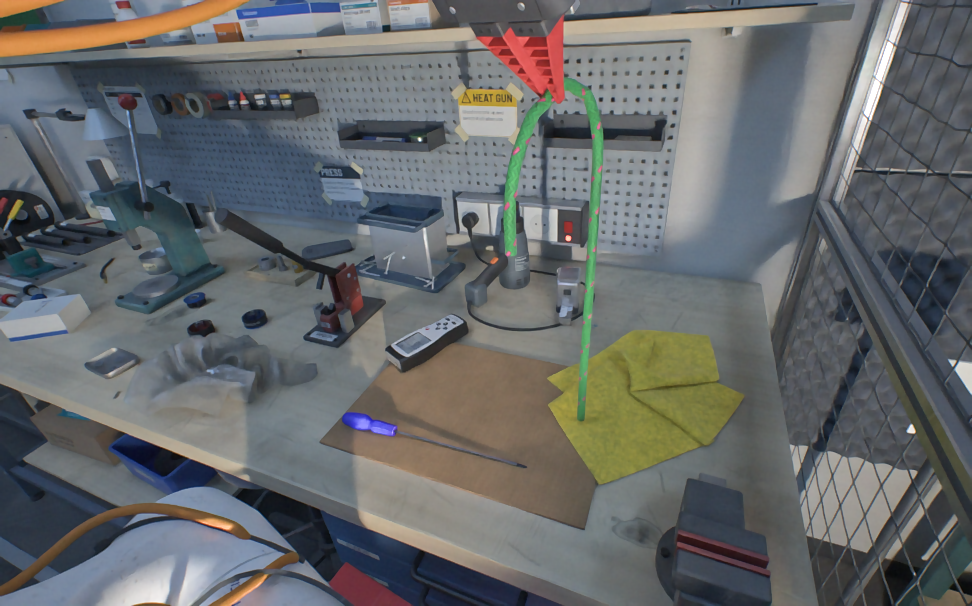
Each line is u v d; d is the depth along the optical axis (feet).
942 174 2.721
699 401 2.457
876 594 4.244
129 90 4.878
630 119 3.166
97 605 0.799
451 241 4.377
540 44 1.185
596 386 2.521
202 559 0.990
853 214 2.948
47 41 0.521
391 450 2.289
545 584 1.750
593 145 1.635
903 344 1.683
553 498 2.008
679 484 2.050
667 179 3.276
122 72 4.789
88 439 5.077
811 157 2.960
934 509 3.862
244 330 3.333
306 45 2.958
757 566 1.425
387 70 3.668
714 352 2.811
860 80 2.570
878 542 2.542
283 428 2.483
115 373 2.946
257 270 4.081
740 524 1.615
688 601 1.424
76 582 0.810
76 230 5.241
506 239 1.478
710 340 2.913
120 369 2.968
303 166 4.494
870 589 4.282
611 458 2.169
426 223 3.534
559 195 3.643
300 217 4.984
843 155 2.792
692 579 1.385
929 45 2.424
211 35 3.608
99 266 4.454
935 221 2.821
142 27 0.598
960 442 1.307
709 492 1.728
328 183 4.477
